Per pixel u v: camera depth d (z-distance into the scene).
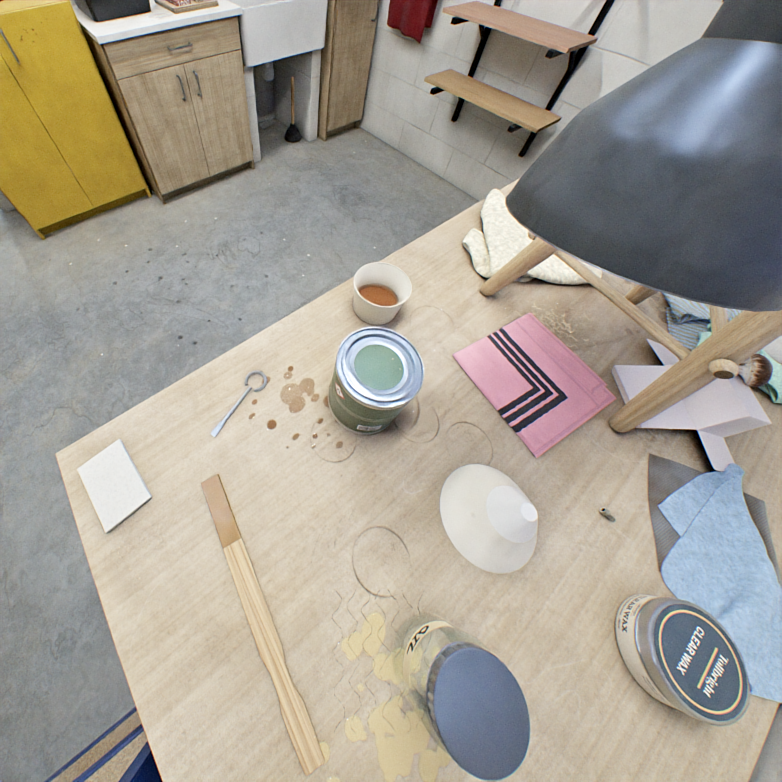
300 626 0.362
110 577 0.385
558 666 0.341
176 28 1.495
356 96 2.405
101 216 2.041
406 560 0.397
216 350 1.519
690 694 0.292
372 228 1.991
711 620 0.323
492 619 0.365
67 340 1.542
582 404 0.504
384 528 0.416
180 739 0.311
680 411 0.475
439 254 0.690
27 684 0.897
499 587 0.382
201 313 1.634
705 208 0.159
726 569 0.381
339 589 0.381
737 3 0.156
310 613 0.369
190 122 1.832
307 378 0.531
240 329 1.583
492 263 0.624
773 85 0.145
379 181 2.261
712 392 0.456
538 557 0.398
